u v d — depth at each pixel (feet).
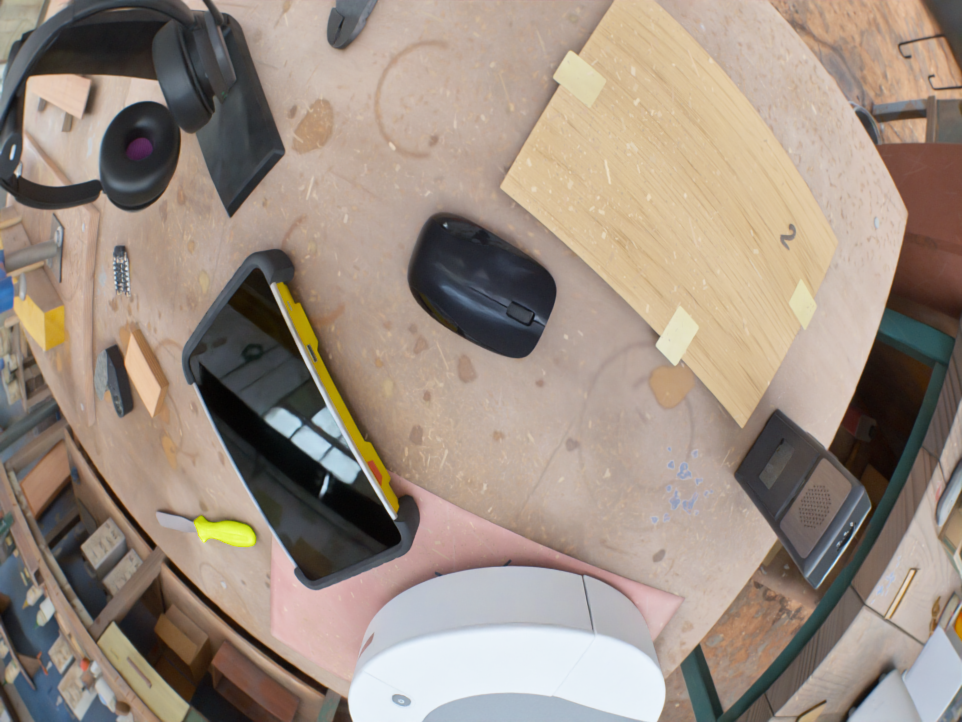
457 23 0.682
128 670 2.497
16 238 0.692
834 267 0.743
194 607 4.266
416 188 0.791
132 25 0.324
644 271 0.773
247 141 0.742
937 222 0.632
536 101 0.725
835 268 0.743
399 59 0.711
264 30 0.681
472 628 0.800
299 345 0.779
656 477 0.939
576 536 1.000
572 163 0.726
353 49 0.705
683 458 0.920
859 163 0.644
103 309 0.928
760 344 0.790
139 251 0.858
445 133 0.756
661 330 0.804
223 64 0.469
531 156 0.728
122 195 0.463
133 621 4.414
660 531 0.984
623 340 0.852
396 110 0.746
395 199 0.801
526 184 0.744
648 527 0.982
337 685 1.309
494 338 0.783
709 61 0.626
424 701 0.898
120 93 0.693
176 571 5.118
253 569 1.157
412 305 0.863
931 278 0.790
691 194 0.718
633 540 0.996
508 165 0.767
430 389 0.914
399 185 0.792
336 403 0.841
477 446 0.945
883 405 2.701
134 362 0.915
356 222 0.819
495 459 0.952
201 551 1.179
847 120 0.617
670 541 0.992
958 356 0.628
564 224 0.761
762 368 0.805
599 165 0.722
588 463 0.939
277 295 0.753
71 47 0.188
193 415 1.000
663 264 0.765
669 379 0.867
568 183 0.738
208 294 0.886
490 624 0.804
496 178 0.777
